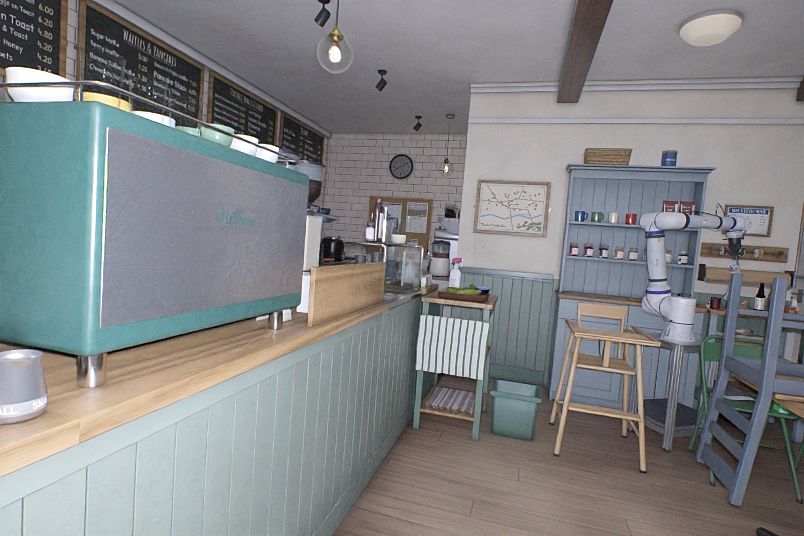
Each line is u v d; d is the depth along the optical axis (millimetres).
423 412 3214
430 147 6123
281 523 1390
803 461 2888
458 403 3011
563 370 3081
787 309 3307
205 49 3814
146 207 819
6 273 779
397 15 2984
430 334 2809
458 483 2290
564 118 3962
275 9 3033
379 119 5598
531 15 2850
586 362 2782
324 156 6477
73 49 2888
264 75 4339
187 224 921
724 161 3640
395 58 3689
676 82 3660
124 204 774
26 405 647
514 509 2099
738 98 3597
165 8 3141
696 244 3543
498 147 4127
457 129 5782
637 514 2138
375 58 3721
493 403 2921
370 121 5726
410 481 2273
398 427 2732
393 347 2465
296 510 1484
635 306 3471
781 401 1672
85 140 719
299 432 1452
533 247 4076
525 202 4069
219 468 1062
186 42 3699
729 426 3419
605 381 3558
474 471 2425
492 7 2792
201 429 987
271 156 1338
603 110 3873
